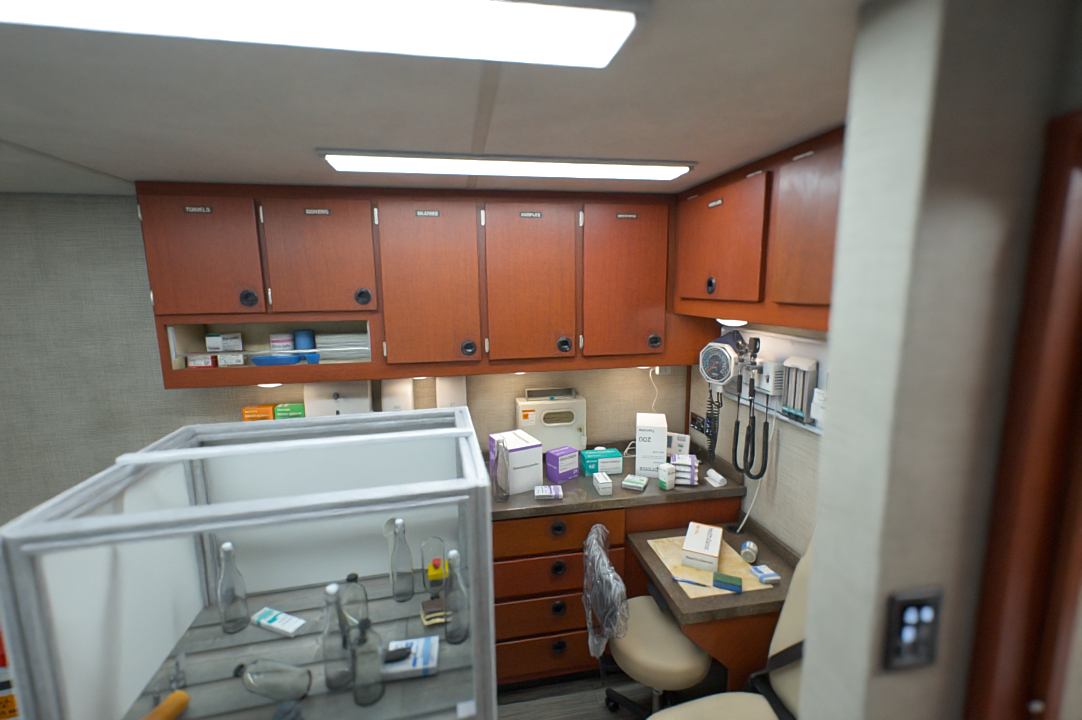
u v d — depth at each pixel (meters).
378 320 1.877
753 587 1.637
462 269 1.885
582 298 2.012
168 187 1.682
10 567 0.826
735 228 1.580
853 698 0.725
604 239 1.969
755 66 0.843
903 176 0.610
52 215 1.897
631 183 1.801
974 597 0.712
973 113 0.588
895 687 0.712
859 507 0.697
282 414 2.097
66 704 0.903
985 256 0.623
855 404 0.696
